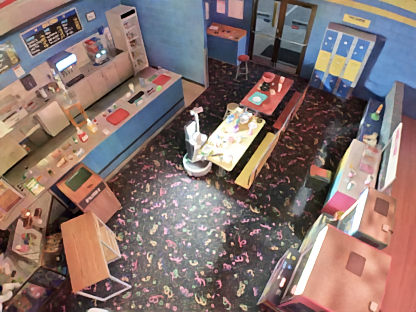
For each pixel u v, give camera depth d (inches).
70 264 116.25
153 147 216.46
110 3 243.35
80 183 146.87
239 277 145.30
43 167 156.80
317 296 74.20
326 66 234.75
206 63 248.47
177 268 150.03
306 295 74.69
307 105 246.44
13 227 130.14
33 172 140.60
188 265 151.07
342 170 161.51
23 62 195.33
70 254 119.64
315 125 227.45
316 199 177.59
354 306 71.01
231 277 145.50
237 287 141.56
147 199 182.75
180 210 176.02
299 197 179.33
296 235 160.83
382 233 88.45
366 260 80.33
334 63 227.75
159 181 192.86
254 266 149.19
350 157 160.75
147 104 196.60
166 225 168.95
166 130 229.83
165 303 136.78
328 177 168.85
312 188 182.65
